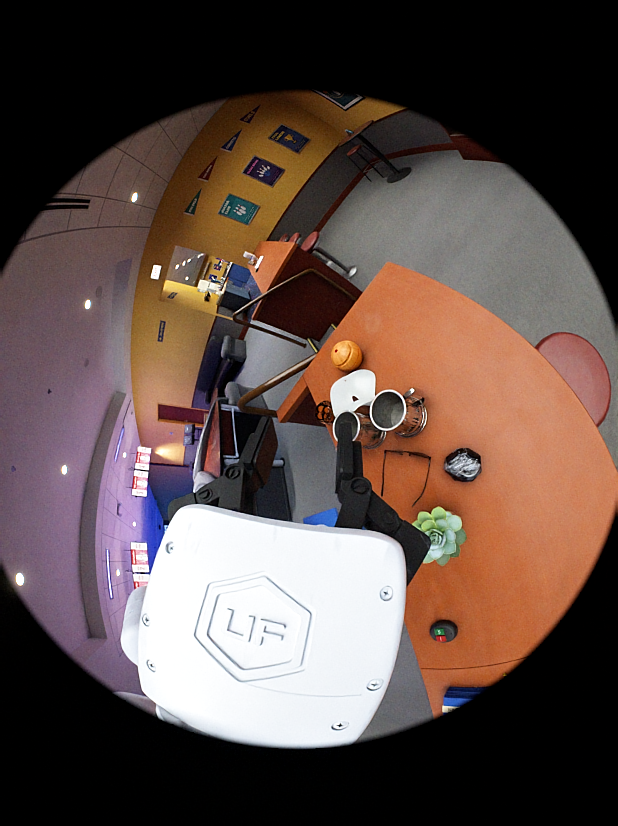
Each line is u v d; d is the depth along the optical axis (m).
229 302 4.627
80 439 2.156
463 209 0.695
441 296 0.360
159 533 12.646
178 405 5.778
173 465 8.488
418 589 0.304
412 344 0.442
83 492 2.126
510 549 0.171
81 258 0.742
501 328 0.240
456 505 0.303
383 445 0.493
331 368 0.711
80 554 1.456
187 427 4.552
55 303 0.824
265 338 3.351
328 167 1.633
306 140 1.041
